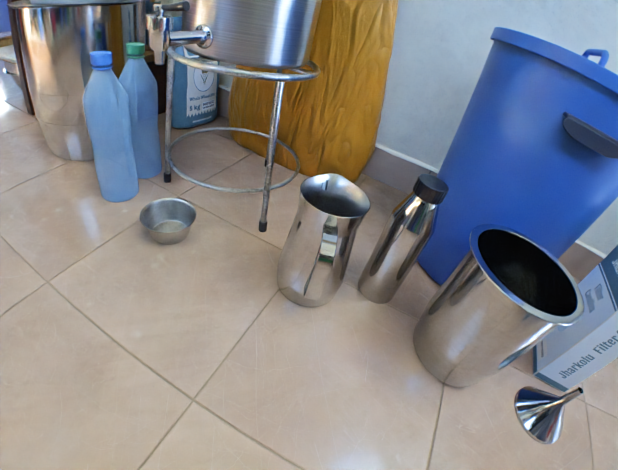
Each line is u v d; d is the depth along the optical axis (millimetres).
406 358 469
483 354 371
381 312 529
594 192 379
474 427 399
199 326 435
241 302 483
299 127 743
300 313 492
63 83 525
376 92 651
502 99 412
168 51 437
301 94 697
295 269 458
